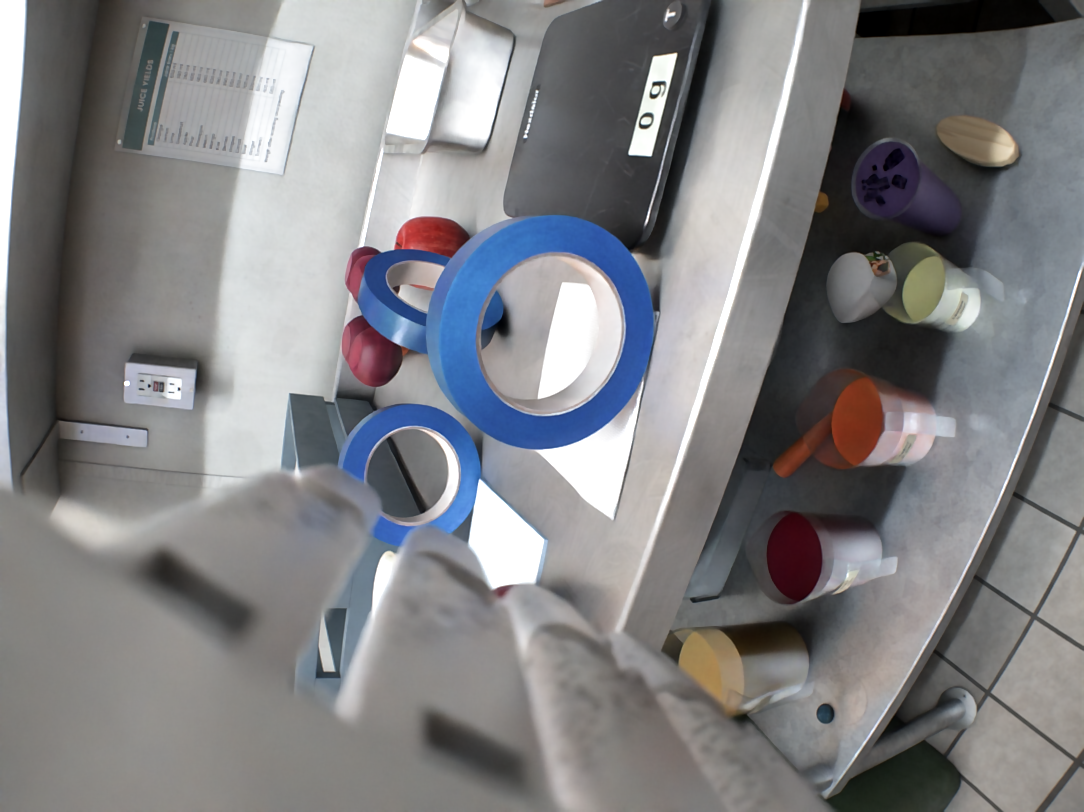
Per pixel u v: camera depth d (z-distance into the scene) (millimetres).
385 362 634
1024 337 562
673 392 327
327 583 51
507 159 568
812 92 272
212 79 747
